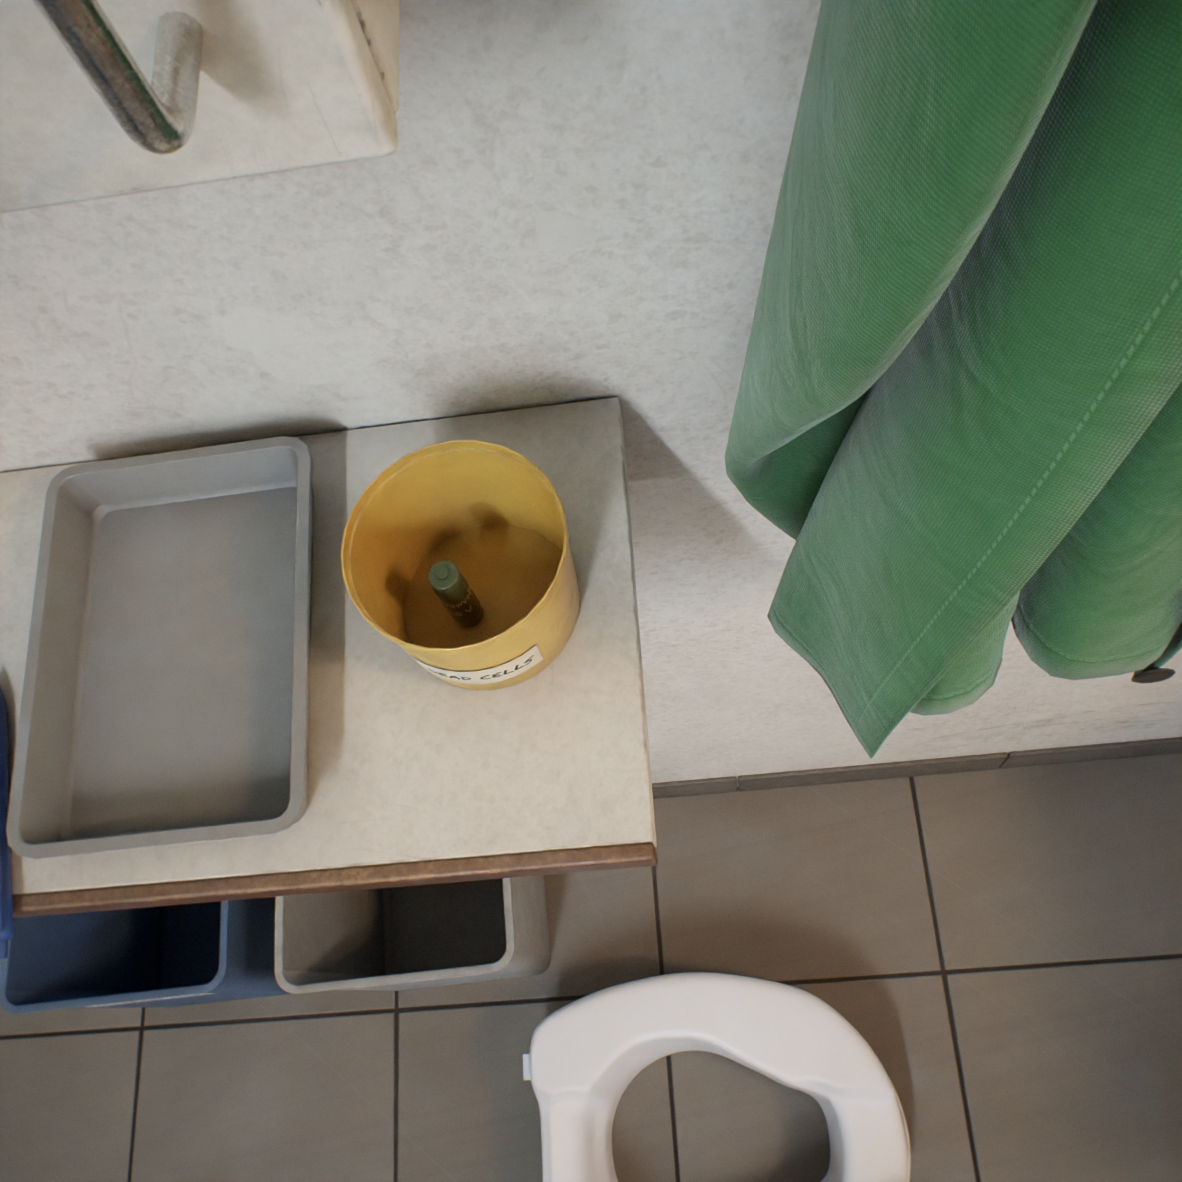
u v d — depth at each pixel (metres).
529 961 1.273
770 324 0.366
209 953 1.494
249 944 1.247
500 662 0.499
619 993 1.293
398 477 0.510
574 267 0.494
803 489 0.558
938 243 0.251
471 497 0.545
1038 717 1.246
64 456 0.615
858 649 0.474
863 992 1.375
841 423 0.504
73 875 0.532
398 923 1.476
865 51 0.242
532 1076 1.273
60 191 0.247
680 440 0.639
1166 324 0.261
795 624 0.545
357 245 0.473
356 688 0.548
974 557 0.357
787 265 0.332
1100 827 1.409
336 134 0.237
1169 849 1.389
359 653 0.554
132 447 0.611
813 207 0.296
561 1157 1.261
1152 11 0.208
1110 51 0.219
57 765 0.542
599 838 0.506
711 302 0.523
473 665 0.494
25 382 0.549
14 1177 1.427
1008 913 1.386
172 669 0.562
